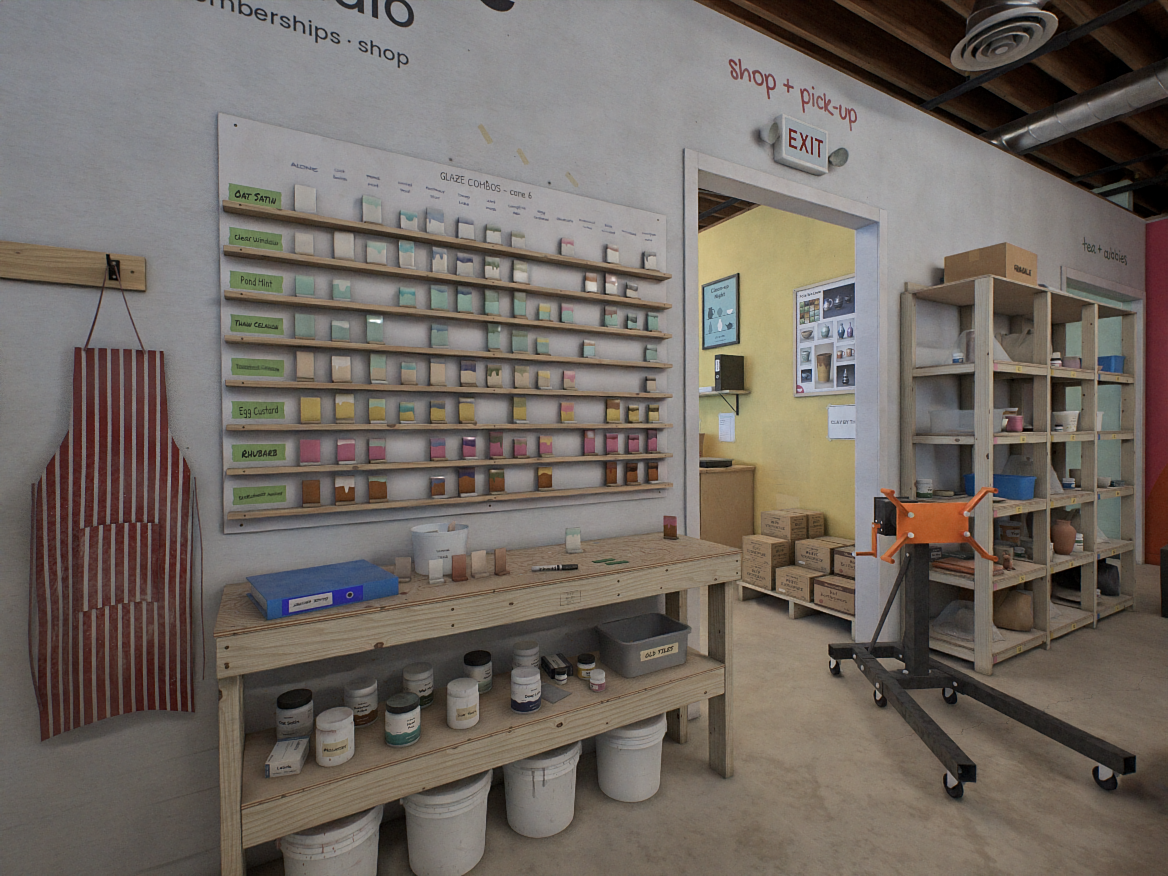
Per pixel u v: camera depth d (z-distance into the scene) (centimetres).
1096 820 173.3
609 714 171.1
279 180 158.3
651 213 223.0
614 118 215.5
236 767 122.6
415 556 164.1
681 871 154.6
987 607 273.8
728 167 243.5
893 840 165.6
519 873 154.3
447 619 141.9
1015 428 302.1
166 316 146.7
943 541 233.9
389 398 173.6
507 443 193.1
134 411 140.5
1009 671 278.8
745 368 468.6
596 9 211.2
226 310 152.2
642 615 209.8
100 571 135.1
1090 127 396.8
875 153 297.4
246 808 123.9
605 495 213.1
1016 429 301.9
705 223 604.7
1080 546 334.6
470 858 155.1
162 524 142.4
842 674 276.8
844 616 324.9
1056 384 400.5
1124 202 502.7
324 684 166.1
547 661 189.5
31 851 134.4
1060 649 305.7
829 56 366.6
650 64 223.8
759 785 191.4
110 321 141.0
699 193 528.0
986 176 354.8
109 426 138.2
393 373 174.1
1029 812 177.1
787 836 167.5
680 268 232.1
